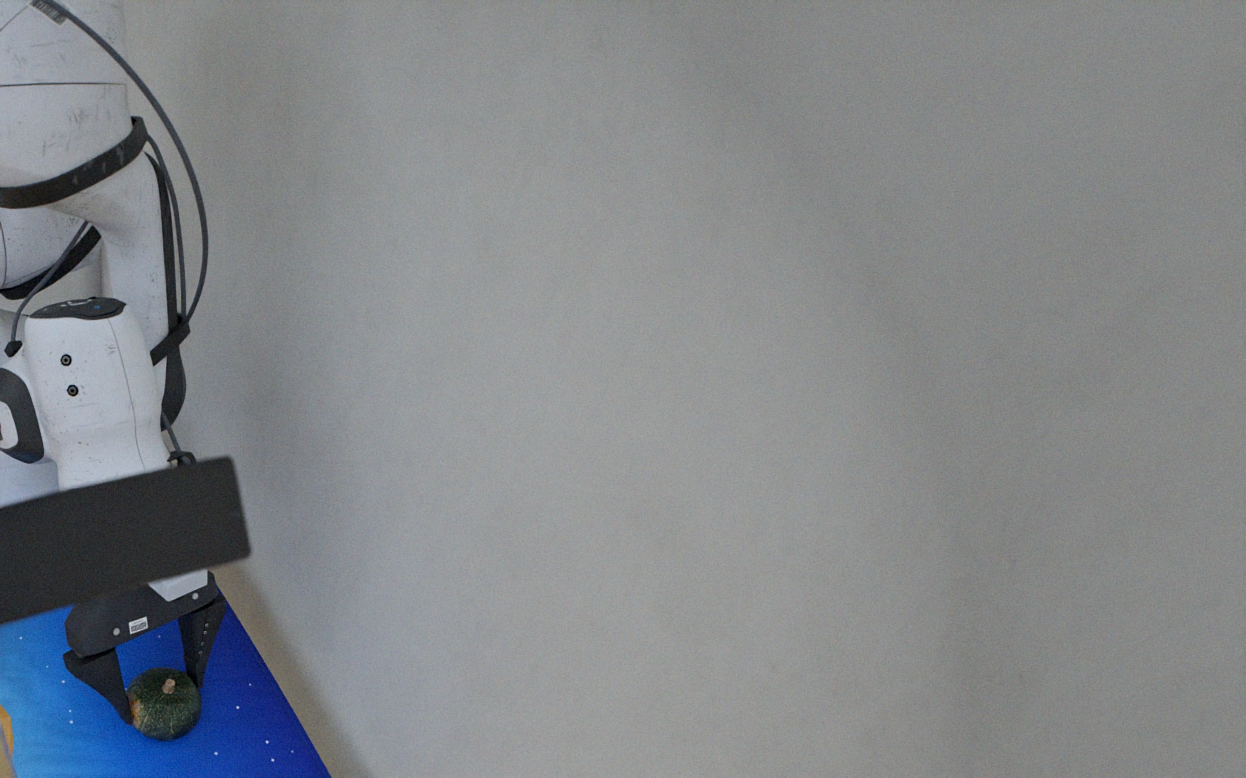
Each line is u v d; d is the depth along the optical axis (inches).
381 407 15.43
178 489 5.54
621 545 9.26
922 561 2.61
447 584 15.04
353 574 19.51
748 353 5.03
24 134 10.03
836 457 3.98
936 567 2.31
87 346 13.64
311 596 22.74
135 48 18.96
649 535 8.52
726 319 5.16
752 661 6.72
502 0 4.77
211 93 16.08
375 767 21.00
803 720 5.68
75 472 15.92
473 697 15.04
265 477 23.59
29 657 24.38
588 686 10.96
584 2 3.16
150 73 19.03
